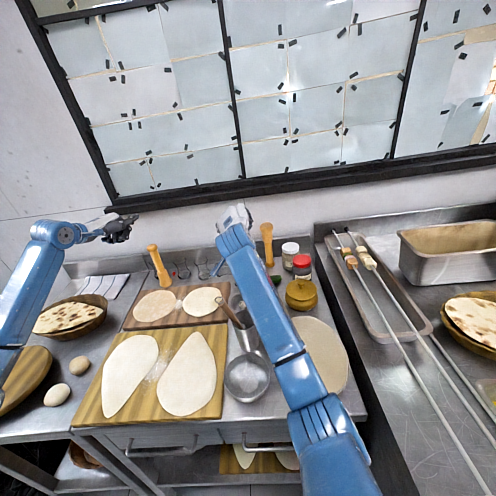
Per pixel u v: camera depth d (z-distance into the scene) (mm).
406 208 1091
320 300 944
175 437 752
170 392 710
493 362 631
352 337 743
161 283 1130
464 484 469
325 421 420
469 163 946
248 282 569
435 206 1083
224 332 863
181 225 1157
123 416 681
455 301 709
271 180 1029
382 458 646
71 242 712
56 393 746
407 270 873
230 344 844
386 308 806
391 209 1094
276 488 1173
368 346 710
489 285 824
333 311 983
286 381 480
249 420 648
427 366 642
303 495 299
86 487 1042
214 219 1137
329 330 776
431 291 837
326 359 690
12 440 726
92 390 758
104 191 1070
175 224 1154
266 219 1133
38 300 649
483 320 653
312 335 756
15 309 605
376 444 676
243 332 746
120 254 1253
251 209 1107
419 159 972
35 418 737
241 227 605
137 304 1041
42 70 841
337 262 930
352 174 990
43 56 818
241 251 594
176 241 1206
